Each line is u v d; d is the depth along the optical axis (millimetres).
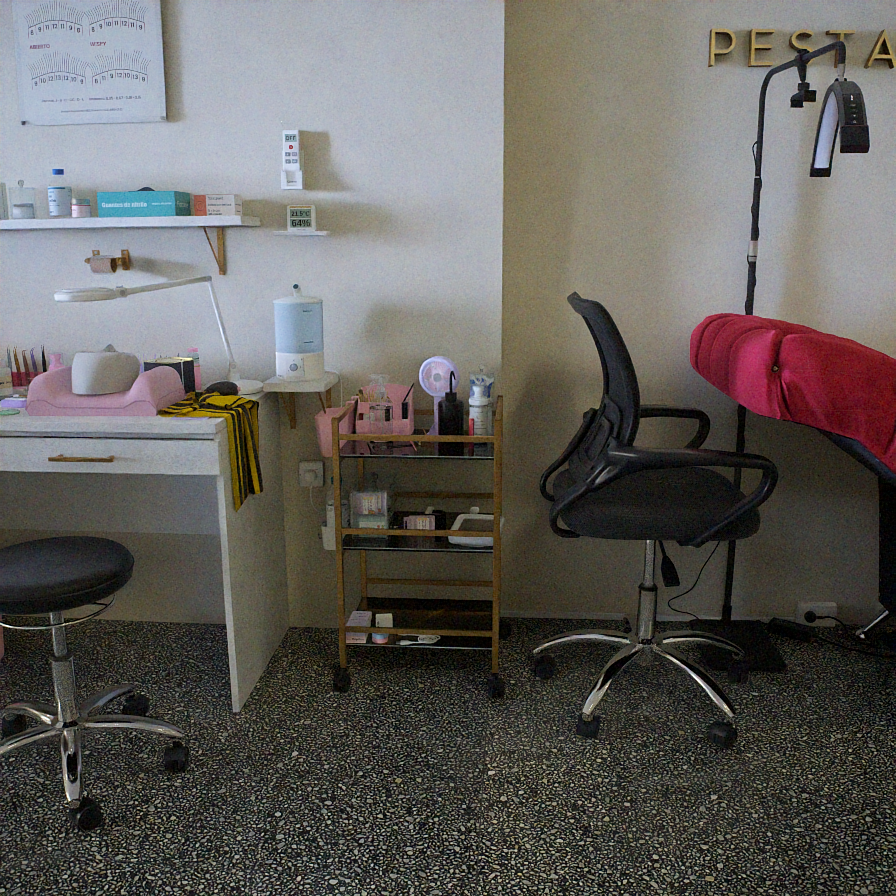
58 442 2066
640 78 2402
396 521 2467
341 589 2267
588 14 2374
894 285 2477
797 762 1988
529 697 2294
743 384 1857
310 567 2672
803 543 2669
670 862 1666
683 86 2398
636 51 2387
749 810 1819
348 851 1702
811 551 2673
